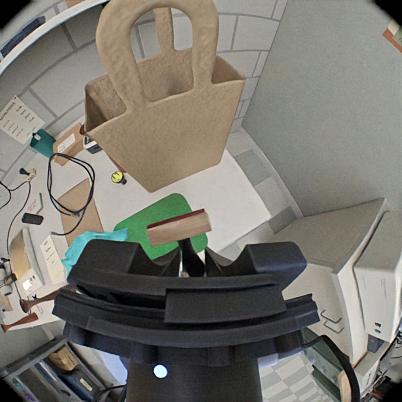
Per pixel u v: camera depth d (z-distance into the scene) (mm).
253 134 1153
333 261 373
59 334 797
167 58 173
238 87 158
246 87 777
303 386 709
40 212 352
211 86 145
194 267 136
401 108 152
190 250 142
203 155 312
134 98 119
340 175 611
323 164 691
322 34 229
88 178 381
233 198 384
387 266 183
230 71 165
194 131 219
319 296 468
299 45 362
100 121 182
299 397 637
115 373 249
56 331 800
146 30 266
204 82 135
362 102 306
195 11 52
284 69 538
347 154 514
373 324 200
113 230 353
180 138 219
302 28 273
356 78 261
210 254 115
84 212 358
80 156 397
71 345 785
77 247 327
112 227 357
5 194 353
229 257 1079
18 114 216
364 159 434
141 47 325
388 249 216
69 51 189
